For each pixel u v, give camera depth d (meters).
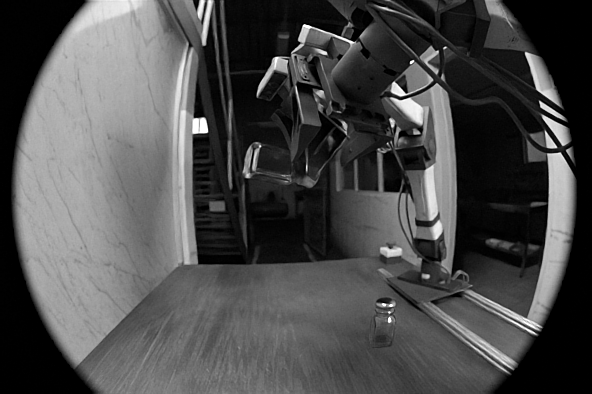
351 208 3.829
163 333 0.445
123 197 0.556
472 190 5.387
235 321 0.541
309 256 4.297
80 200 0.368
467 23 0.148
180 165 1.230
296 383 0.326
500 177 4.773
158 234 0.778
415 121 0.518
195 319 0.532
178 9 0.881
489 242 2.891
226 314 0.574
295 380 0.334
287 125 0.398
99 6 0.294
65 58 0.254
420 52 0.187
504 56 1.866
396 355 0.372
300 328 0.513
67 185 0.325
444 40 0.160
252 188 9.049
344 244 4.234
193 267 0.938
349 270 0.896
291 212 9.190
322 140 0.357
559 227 0.581
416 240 0.617
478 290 2.143
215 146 2.016
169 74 0.828
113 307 0.435
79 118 0.347
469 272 2.715
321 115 0.347
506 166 4.520
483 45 0.163
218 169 2.142
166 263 0.823
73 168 0.343
